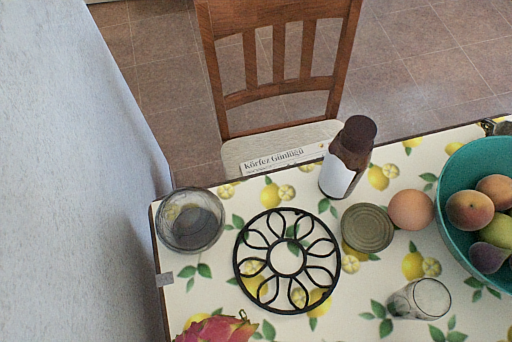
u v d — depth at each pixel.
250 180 0.699
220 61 1.828
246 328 0.536
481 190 0.614
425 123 1.634
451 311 0.584
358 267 0.620
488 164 0.644
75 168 0.513
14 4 0.446
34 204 0.380
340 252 0.632
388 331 0.573
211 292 0.607
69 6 0.665
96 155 0.617
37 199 0.389
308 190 0.687
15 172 0.359
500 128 0.699
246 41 0.841
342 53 0.904
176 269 0.625
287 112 1.677
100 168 0.622
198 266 0.627
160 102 1.720
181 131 1.643
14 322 0.303
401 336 0.570
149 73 1.803
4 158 0.346
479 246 0.563
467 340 0.565
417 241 0.638
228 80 1.771
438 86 1.727
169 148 1.604
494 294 0.595
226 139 1.095
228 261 0.629
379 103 1.689
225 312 0.592
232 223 0.660
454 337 0.567
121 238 0.643
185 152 1.593
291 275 0.603
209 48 0.805
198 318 0.588
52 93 0.495
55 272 0.389
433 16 1.942
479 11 1.952
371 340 0.568
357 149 0.522
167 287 0.612
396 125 1.632
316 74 1.776
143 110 1.701
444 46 1.843
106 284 0.522
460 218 0.579
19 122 0.390
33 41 0.474
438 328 0.574
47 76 0.492
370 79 1.755
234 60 1.829
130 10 2.016
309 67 0.955
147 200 0.929
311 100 1.705
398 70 1.777
